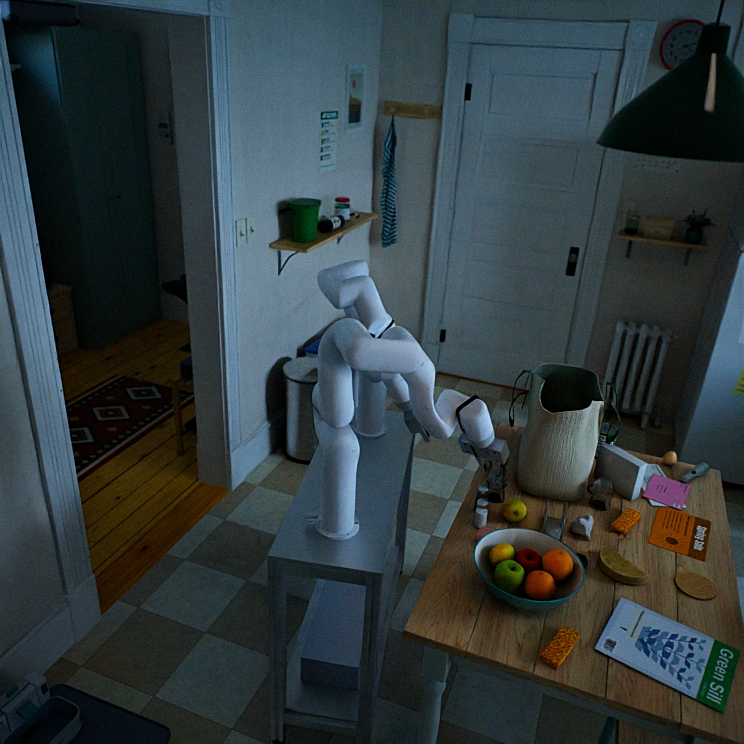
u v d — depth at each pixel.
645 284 3.919
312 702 2.062
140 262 4.925
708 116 1.176
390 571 2.606
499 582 1.642
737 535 3.168
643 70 3.496
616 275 3.959
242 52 2.668
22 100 4.086
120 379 4.299
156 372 4.428
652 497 2.080
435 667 1.625
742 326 3.185
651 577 1.759
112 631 2.463
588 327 4.121
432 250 4.292
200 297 2.894
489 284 4.270
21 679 2.191
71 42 3.962
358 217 3.752
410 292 4.482
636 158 3.680
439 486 3.408
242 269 3.000
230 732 2.123
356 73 3.686
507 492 2.075
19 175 1.801
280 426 3.669
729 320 3.197
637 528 1.944
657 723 1.391
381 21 3.889
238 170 2.811
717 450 3.456
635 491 2.059
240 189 2.854
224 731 2.125
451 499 3.312
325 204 3.677
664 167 3.647
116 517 3.055
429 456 3.661
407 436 2.367
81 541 2.331
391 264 4.455
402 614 2.610
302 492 2.033
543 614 1.620
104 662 2.338
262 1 2.727
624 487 2.076
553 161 3.851
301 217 3.150
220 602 2.619
